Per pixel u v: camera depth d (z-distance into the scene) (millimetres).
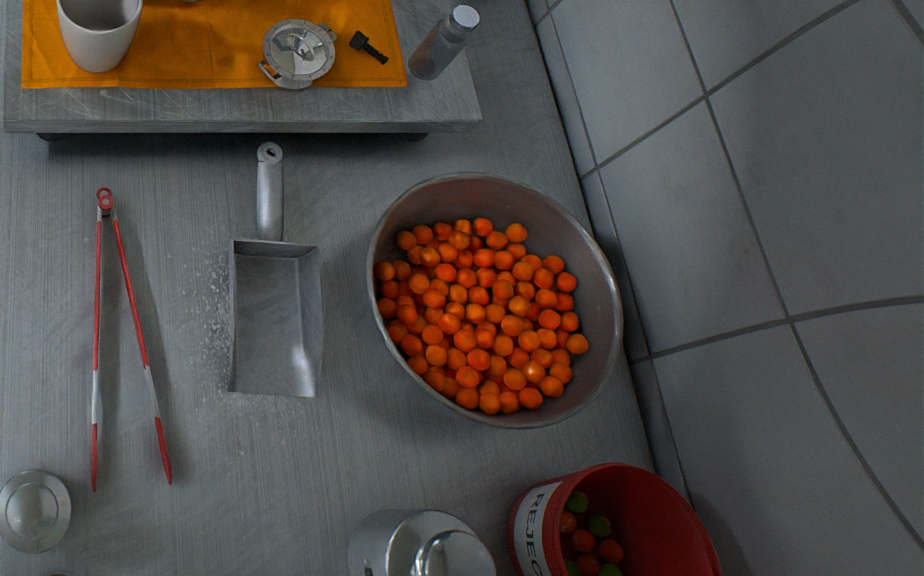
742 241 669
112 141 881
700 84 721
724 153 691
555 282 791
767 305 644
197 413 761
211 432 754
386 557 628
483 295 786
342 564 710
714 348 698
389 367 788
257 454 748
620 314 737
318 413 766
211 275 820
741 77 671
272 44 812
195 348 787
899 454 563
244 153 881
